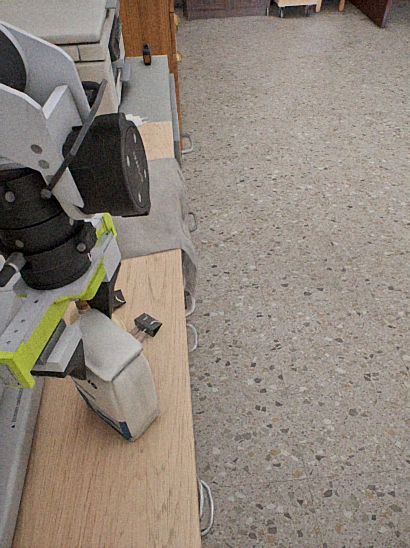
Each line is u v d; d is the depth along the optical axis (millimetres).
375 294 1531
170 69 1817
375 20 3582
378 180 2019
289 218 1842
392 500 1066
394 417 1213
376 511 1050
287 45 3304
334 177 2047
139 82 1167
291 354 1368
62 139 256
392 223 1799
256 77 2896
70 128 269
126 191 255
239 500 1076
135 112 1042
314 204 1905
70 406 484
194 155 2223
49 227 288
